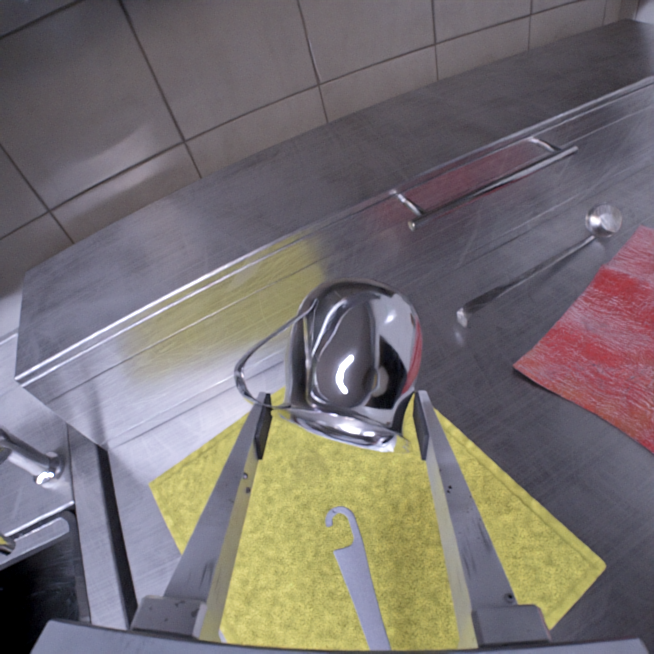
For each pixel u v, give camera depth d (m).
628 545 0.321
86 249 0.504
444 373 0.481
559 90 0.501
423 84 0.627
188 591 0.107
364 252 0.482
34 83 0.417
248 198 0.481
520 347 0.477
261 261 0.426
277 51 0.511
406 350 0.182
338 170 0.476
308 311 0.188
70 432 0.550
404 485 0.408
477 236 0.549
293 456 0.455
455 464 0.150
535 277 0.536
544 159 0.443
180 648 0.078
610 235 0.539
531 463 0.392
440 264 0.553
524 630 0.089
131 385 0.462
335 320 0.181
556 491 0.369
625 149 0.567
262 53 0.505
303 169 0.495
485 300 0.496
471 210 0.511
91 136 0.483
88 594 0.401
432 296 0.556
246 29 0.477
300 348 0.186
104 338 0.403
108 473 0.520
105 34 0.418
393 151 0.478
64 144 0.475
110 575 0.411
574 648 0.073
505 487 0.381
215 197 0.501
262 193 0.481
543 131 0.468
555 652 0.073
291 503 0.422
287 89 0.551
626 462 0.366
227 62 0.495
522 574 0.329
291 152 0.531
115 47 0.431
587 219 0.560
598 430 0.393
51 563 0.528
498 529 0.359
